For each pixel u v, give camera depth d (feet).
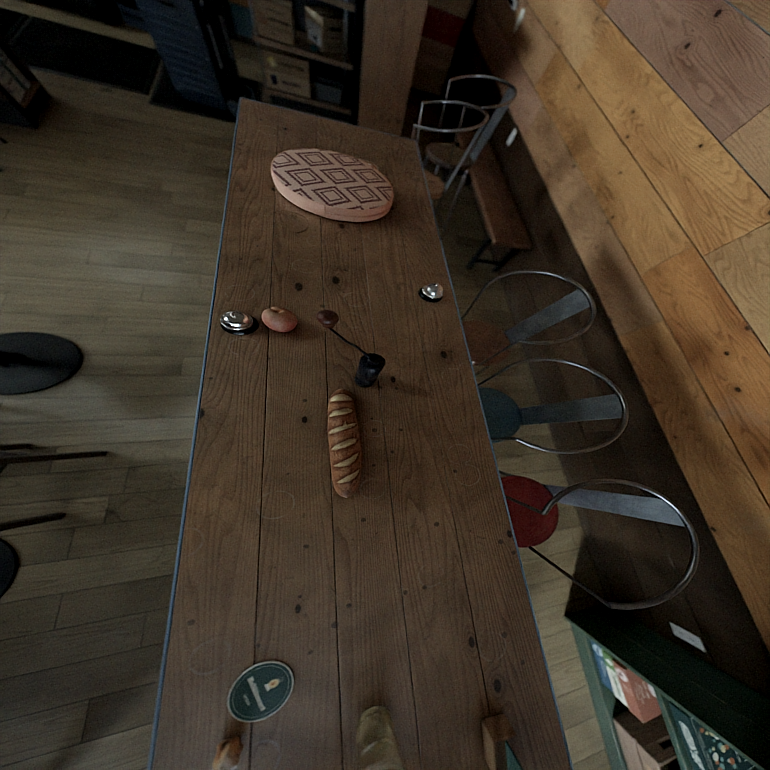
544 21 6.017
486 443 2.163
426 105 10.909
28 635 3.339
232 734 1.265
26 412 4.140
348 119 9.031
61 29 7.350
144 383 4.686
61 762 3.059
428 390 2.211
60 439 4.121
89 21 7.787
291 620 1.469
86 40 7.418
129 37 7.960
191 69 6.802
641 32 4.228
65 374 4.410
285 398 1.903
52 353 4.450
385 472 1.884
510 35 7.090
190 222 6.122
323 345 2.128
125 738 3.231
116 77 7.180
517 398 6.563
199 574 1.445
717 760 3.182
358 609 1.559
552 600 5.024
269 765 1.258
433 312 2.538
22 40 6.848
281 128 2.984
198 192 6.489
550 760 1.521
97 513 3.913
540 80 6.201
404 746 1.395
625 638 4.346
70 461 4.054
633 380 4.588
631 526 4.737
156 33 6.231
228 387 1.835
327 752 1.319
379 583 1.632
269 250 2.337
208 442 1.684
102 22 7.910
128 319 5.013
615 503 2.534
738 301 3.366
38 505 3.791
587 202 5.239
